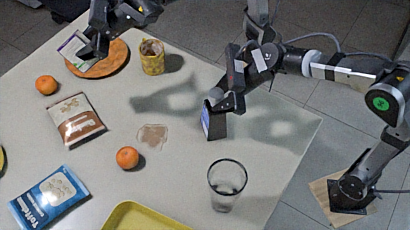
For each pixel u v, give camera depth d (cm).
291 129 104.1
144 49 114.0
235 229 87.1
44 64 118.4
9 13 244.8
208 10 247.9
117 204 86.5
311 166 178.5
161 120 105.6
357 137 188.5
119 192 92.5
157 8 73.7
